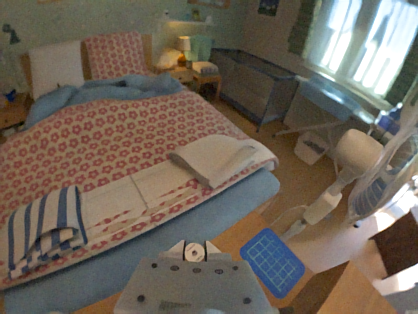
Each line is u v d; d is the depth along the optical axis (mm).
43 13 1007
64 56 1214
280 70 2231
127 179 721
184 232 640
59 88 1097
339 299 217
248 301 98
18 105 1082
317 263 1021
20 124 1238
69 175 690
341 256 1054
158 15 1704
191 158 723
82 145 832
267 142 2061
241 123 2299
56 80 1209
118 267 497
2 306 446
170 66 2003
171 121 1094
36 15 975
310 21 1527
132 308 86
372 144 321
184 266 146
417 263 614
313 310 219
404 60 934
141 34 1725
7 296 283
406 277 821
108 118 950
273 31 2105
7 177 576
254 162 827
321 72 1812
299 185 1599
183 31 2012
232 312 90
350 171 388
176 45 1912
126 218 525
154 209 569
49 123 793
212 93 2899
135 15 1564
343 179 411
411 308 226
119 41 1478
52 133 784
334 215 1356
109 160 794
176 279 125
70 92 1142
